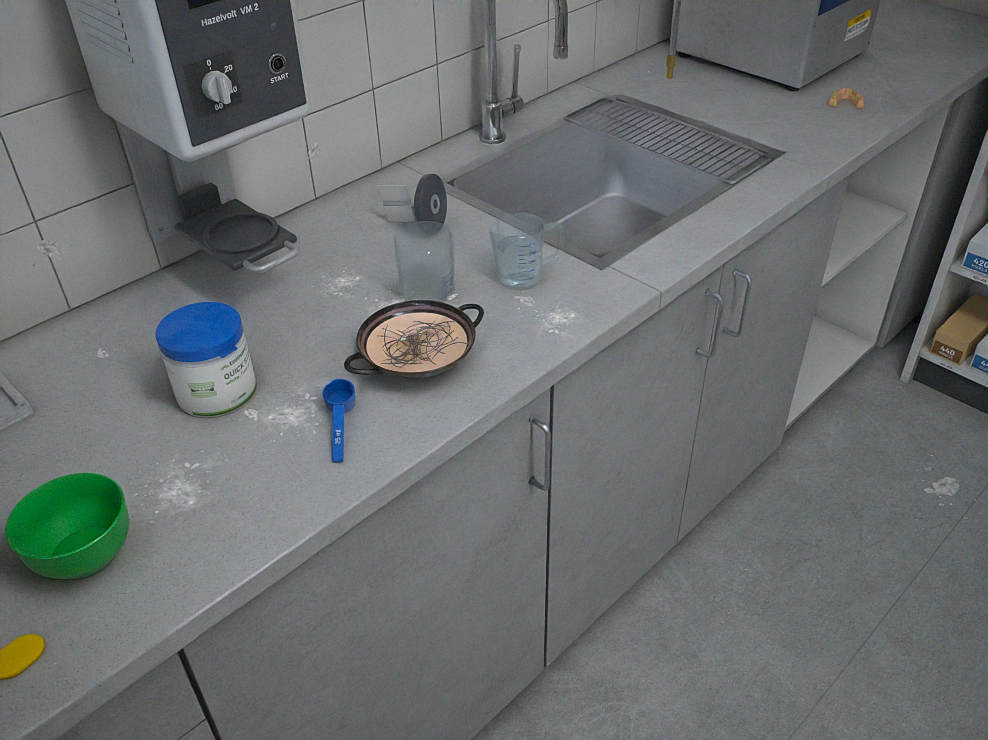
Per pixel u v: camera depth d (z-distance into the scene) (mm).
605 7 1939
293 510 1057
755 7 1876
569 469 1467
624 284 1391
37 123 1209
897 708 1815
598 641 1945
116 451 1137
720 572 2076
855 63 2025
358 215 1564
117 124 1278
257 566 996
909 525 2169
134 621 945
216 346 1116
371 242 1497
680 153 1852
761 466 2325
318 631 1161
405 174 1672
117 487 997
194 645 1001
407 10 1565
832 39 1899
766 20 1872
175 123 1088
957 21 2209
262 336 1310
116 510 1026
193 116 1091
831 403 2501
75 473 1013
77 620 948
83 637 932
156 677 980
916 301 2560
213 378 1140
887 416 2457
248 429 1162
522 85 1861
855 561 2092
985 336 2400
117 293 1399
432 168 1688
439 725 1549
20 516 983
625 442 1575
